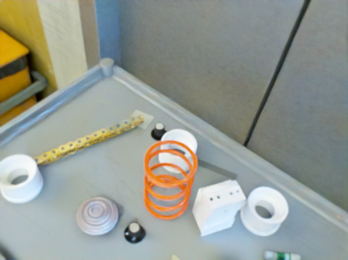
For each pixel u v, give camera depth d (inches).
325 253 21.53
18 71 41.02
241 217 22.45
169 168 24.11
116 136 25.88
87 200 21.20
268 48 23.15
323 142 24.90
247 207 21.46
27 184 21.00
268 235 21.96
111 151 25.00
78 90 28.40
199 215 20.95
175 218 22.17
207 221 20.26
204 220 20.24
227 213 20.39
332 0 18.75
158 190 23.33
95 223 20.35
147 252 20.67
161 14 27.66
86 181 23.31
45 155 23.42
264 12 21.77
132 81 28.66
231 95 28.05
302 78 22.85
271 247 21.48
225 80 27.48
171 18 27.22
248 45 24.05
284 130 26.62
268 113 26.64
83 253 20.32
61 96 27.21
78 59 36.34
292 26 21.12
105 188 23.10
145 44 31.21
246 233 21.92
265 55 23.64
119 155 24.84
